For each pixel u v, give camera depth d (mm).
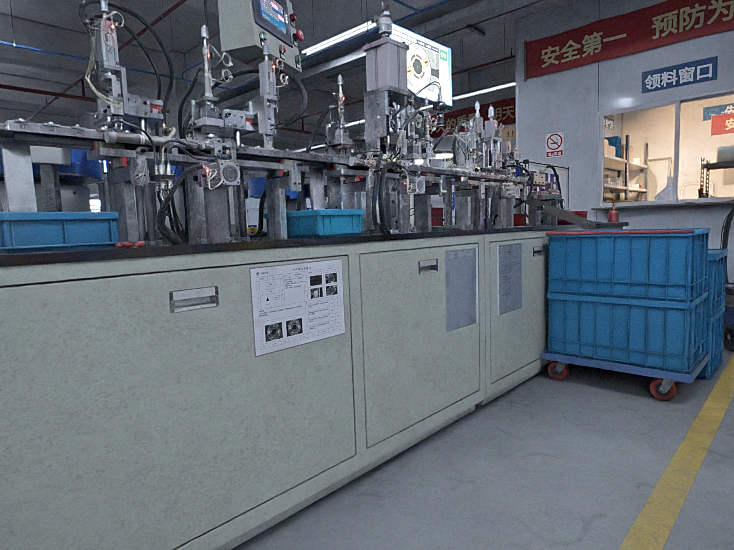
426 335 1696
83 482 907
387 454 1623
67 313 876
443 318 1769
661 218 4587
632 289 2094
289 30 1745
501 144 2516
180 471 1049
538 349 2400
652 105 4551
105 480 936
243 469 1167
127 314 953
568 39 4985
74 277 881
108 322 928
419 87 2377
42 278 845
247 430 1171
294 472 1285
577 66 4949
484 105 9719
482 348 1990
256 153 1319
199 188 1314
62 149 1177
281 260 1223
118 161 1052
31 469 845
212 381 1096
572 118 5057
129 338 958
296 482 1291
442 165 2238
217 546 1124
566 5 4983
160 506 1019
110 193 1311
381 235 1491
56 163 1174
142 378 980
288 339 1249
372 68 1787
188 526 1068
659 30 4426
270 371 1213
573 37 4954
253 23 1525
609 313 2170
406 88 1814
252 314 1166
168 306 1013
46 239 906
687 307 1950
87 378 905
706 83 4240
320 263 1318
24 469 837
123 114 1138
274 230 1400
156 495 1012
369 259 1462
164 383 1014
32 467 846
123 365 952
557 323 2340
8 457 819
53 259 852
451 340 1816
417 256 1637
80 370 896
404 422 1627
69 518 892
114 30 1111
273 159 1383
